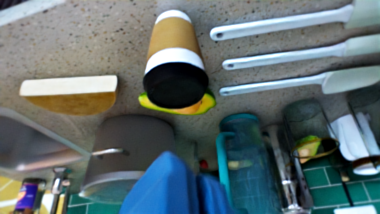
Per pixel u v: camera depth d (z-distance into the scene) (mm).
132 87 408
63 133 522
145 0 280
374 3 292
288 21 307
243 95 447
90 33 313
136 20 301
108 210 823
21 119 464
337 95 467
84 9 285
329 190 658
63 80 374
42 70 362
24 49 328
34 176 722
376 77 403
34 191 707
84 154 612
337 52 356
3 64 348
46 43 322
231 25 313
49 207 913
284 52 363
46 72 366
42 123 484
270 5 296
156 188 76
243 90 422
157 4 285
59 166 671
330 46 359
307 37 341
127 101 440
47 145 694
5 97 409
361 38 337
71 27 304
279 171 490
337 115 531
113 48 336
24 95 364
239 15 305
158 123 482
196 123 522
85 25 303
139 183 99
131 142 434
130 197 98
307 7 301
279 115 516
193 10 295
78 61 352
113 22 302
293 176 479
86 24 302
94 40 323
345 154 490
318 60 382
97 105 394
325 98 473
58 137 531
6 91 397
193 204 75
